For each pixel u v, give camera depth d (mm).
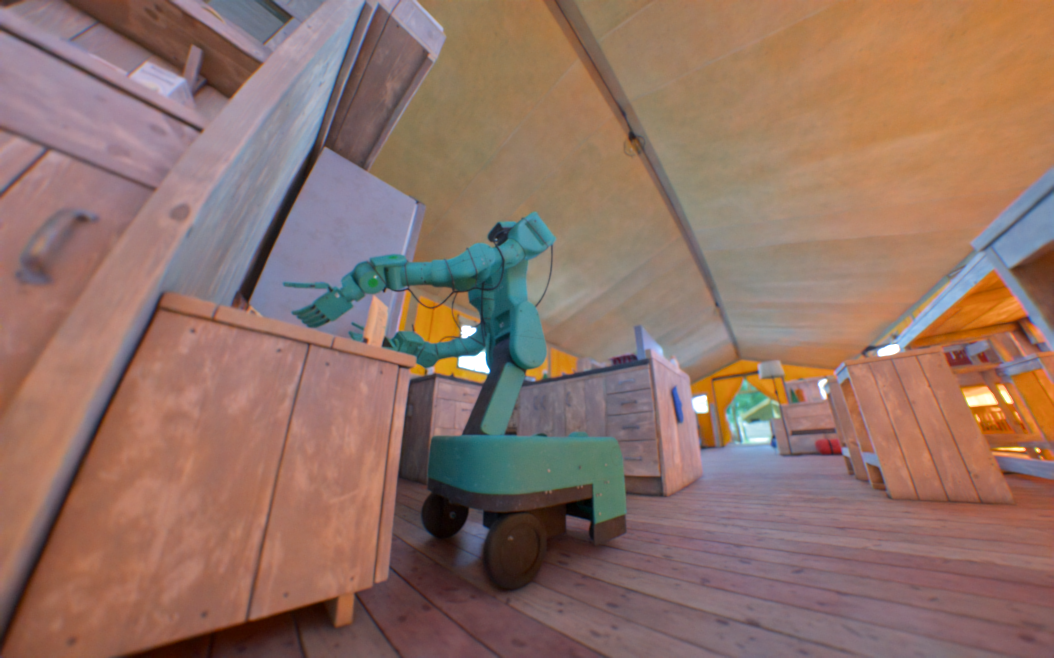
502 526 619
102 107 327
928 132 1423
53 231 263
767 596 511
